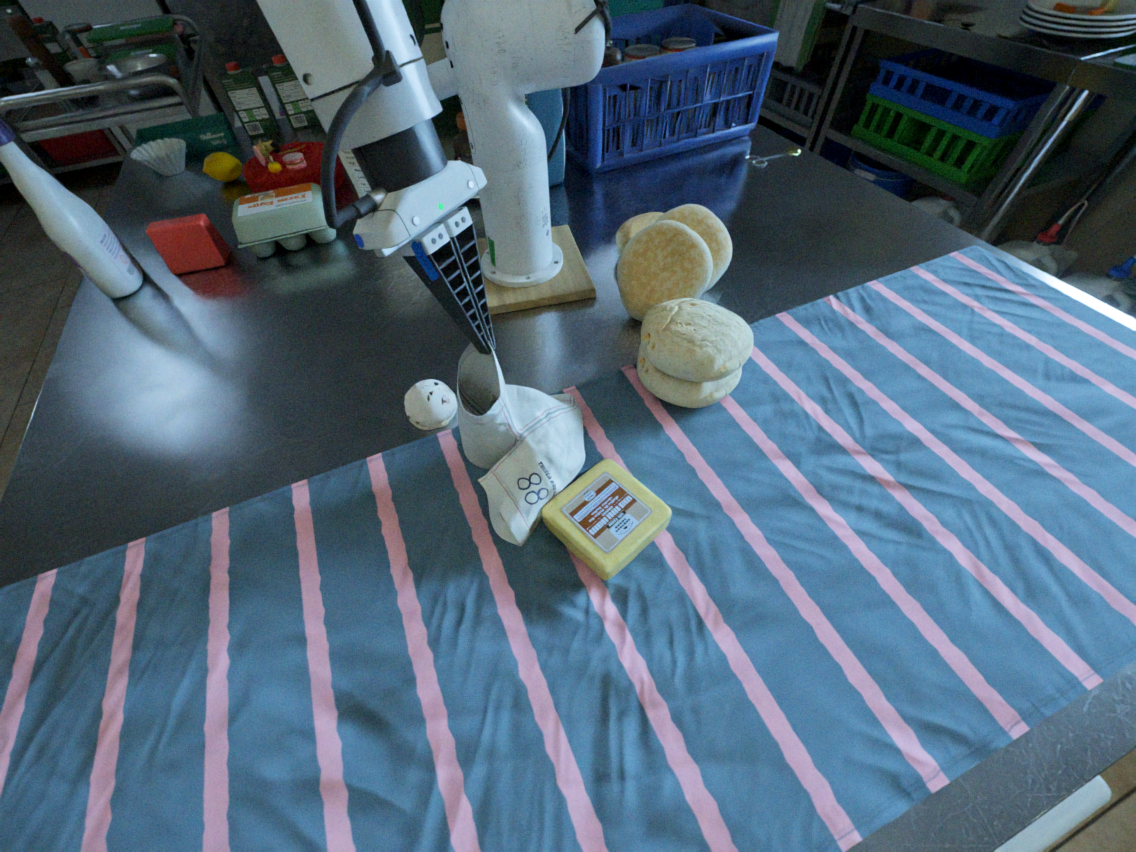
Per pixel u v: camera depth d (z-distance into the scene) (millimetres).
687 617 401
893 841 309
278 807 335
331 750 355
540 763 343
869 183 844
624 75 798
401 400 573
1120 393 525
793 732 347
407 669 387
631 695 367
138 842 327
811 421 522
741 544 438
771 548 435
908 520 445
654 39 1043
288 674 389
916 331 602
